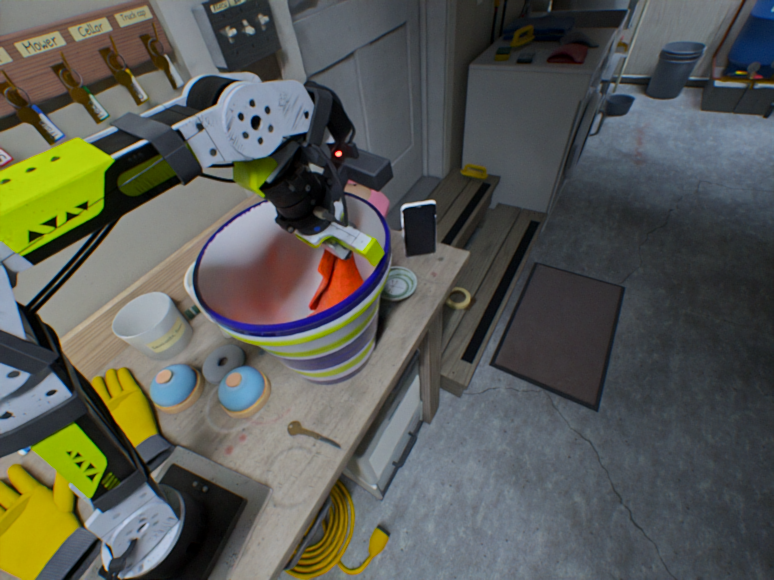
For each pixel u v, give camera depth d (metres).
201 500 0.489
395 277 0.753
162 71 0.638
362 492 1.294
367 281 0.408
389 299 0.696
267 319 0.605
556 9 2.367
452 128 1.890
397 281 0.745
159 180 0.239
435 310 0.700
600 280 1.801
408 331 0.667
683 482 1.187
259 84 0.263
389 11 1.301
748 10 2.657
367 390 0.596
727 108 2.733
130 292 0.701
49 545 0.478
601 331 1.598
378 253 0.392
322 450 0.539
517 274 1.676
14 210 0.189
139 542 0.374
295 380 0.628
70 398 0.256
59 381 0.249
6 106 0.479
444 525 1.194
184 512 0.427
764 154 2.336
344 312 0.400
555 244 2.026
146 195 0.237
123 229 0.670
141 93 0.592
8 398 0.229
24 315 0.257
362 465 0.916
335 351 0.487
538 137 1.731
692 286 1.711
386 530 1.163
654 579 1.038
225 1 0.644
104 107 0.583
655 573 1.046
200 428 0.590
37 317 0.270
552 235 2.080
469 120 1.860
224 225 0.525
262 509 0.488
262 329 0.383
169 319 0.653
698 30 2.862
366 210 0.520
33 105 0.488
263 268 0.594
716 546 1.069
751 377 1.388
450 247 0.810
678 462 1.228
